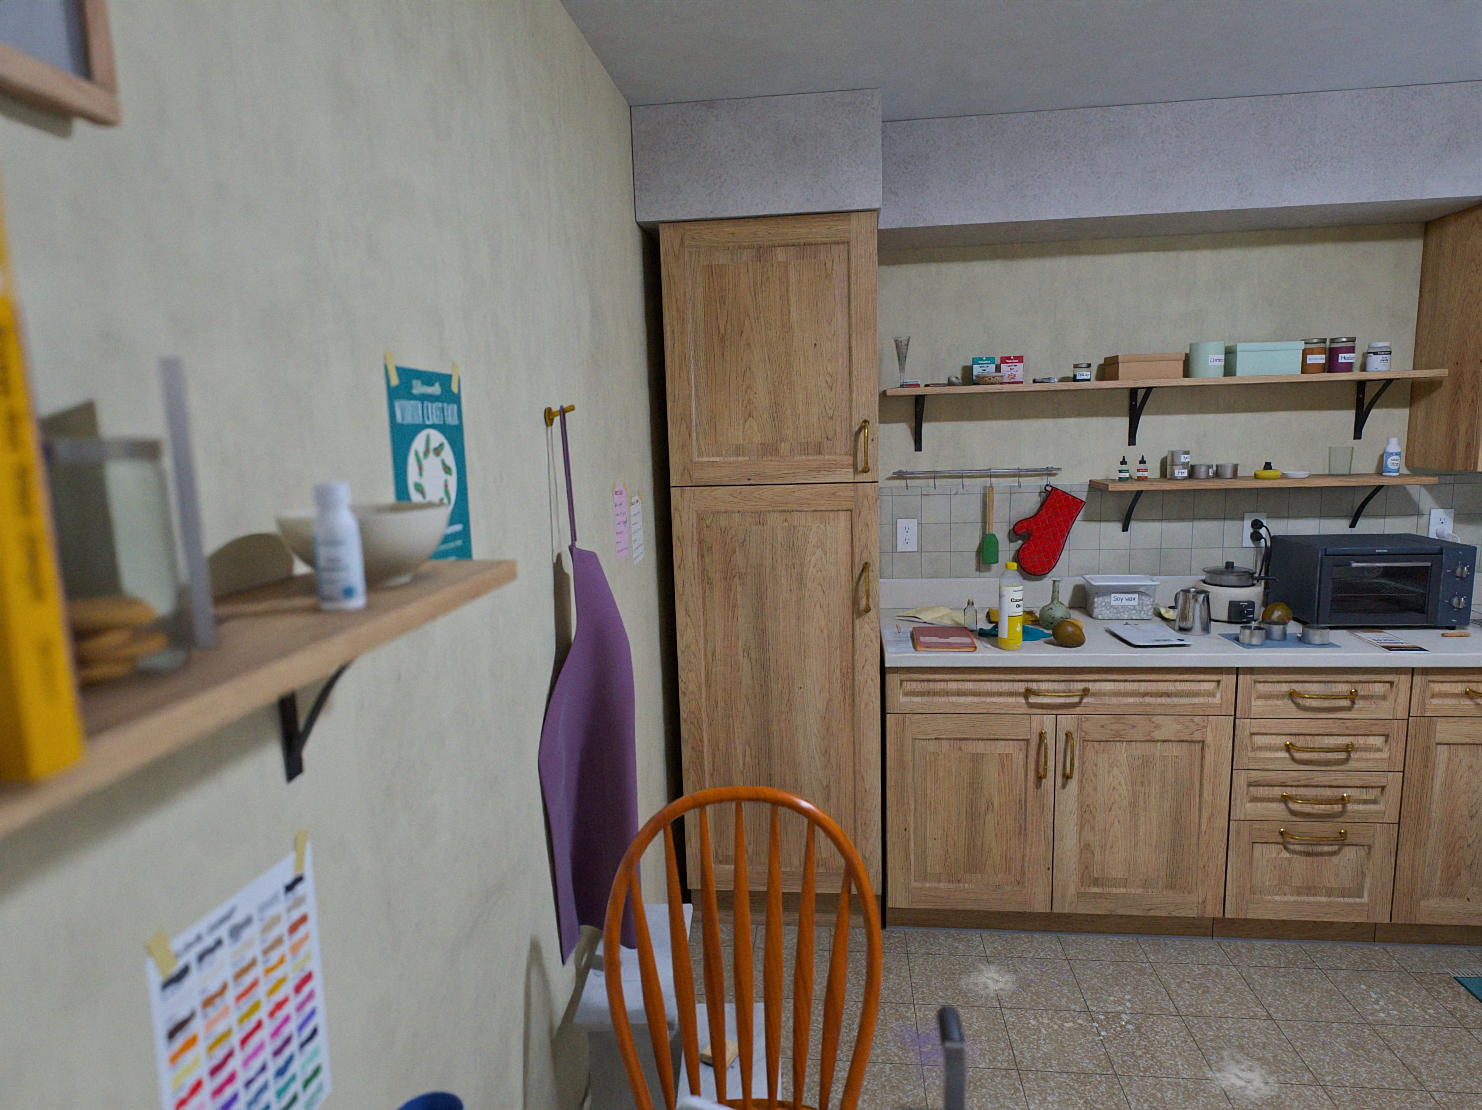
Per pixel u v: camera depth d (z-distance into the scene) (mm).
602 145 2085
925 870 2632
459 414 1276
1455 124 2395
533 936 1552
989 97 2389
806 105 2318
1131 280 2872
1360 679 2407
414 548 790
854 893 2666
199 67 764
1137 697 2489
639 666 2393
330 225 958
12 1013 581
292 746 871
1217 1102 2018
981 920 2703
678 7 1817
